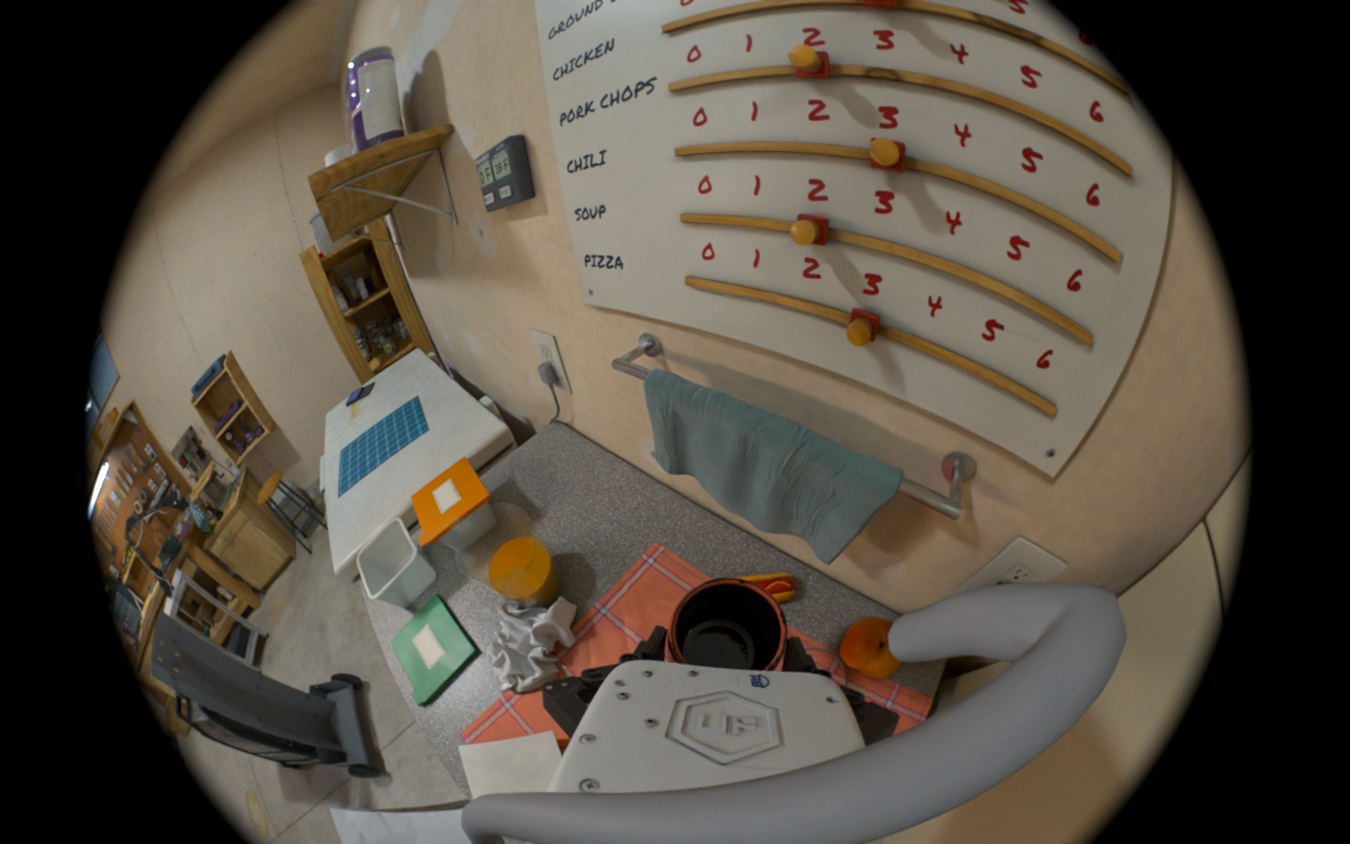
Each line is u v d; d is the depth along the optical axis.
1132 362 0.063
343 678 0.785
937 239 0.140
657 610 0.441
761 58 0.117
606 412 0.603
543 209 0.367
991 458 0.198
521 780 0.232
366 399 1.021
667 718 0.085
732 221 0.224
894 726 0.086
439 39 0.181
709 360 0.364
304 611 1.114
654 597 0.456
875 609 0.395
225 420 0.871
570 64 0.178
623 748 0.069
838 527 0.278
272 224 0.786
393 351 1.372
